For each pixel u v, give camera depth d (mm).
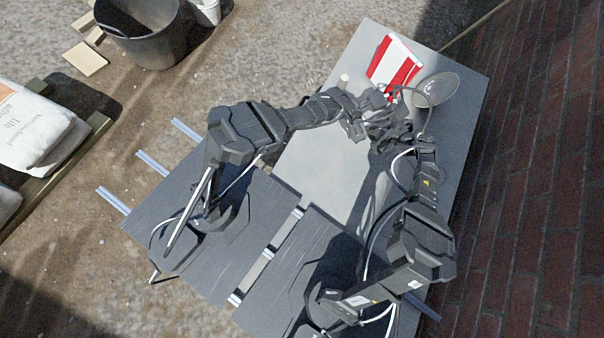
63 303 1207
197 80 1686
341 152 907
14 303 1185
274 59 1816
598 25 820
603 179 575
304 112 529
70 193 1368
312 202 836
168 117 1577
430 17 2149
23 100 1222
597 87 707
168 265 655
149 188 1425
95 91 1576
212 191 473
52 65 1599
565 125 743
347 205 846
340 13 2041
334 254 764
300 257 750
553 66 917
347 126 757
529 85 996
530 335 557
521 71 1095
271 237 759
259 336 673
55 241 1286
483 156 1044
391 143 723
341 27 1993
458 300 790
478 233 854
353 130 735
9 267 1228
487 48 1550
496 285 693
